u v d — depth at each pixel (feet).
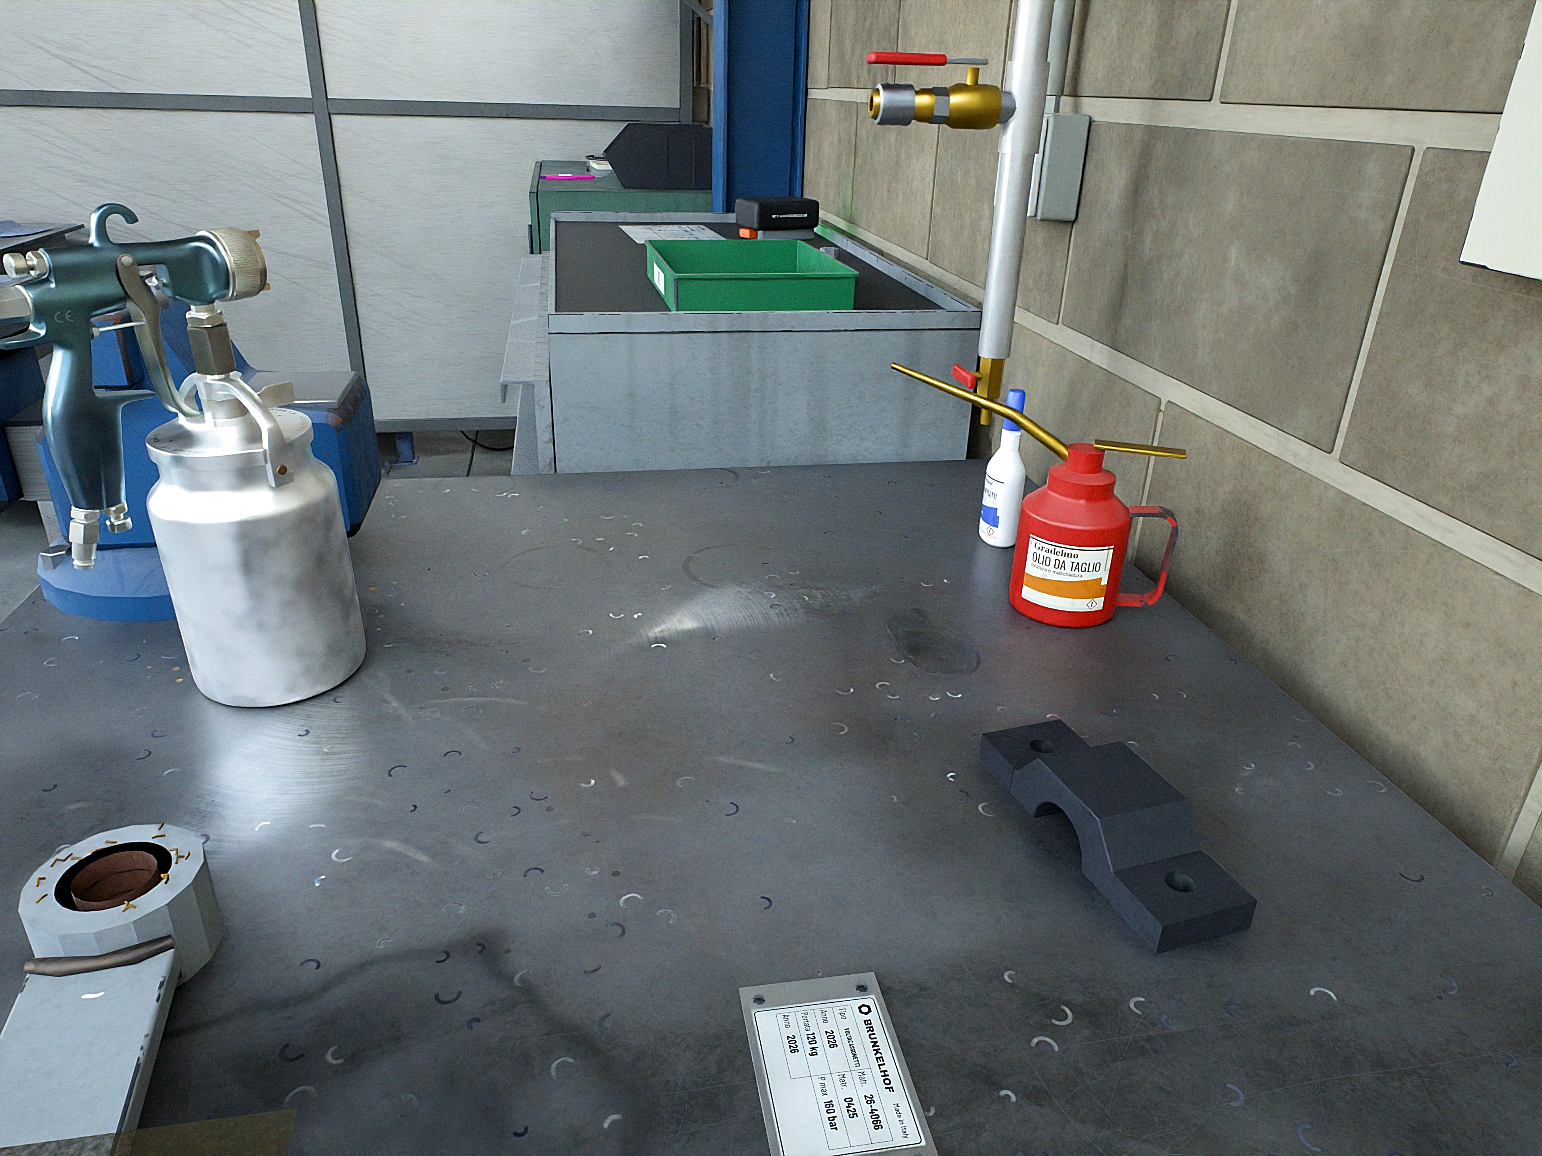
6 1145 1.063
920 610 2.403
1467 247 1.677
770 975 1.405
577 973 1.399
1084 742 1.839
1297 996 1.399
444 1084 1.239
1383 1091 1.268
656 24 10.127
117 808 1.682
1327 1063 1.302
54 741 1.843
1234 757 1.902
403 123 10.095
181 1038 1.288
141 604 2.232
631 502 2.967
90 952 1.279
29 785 1.729
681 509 2.929
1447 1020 1.369
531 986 1.377
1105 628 2.348
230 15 9.477
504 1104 1.218
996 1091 1.252
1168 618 2.403
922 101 2.564
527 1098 1.226
